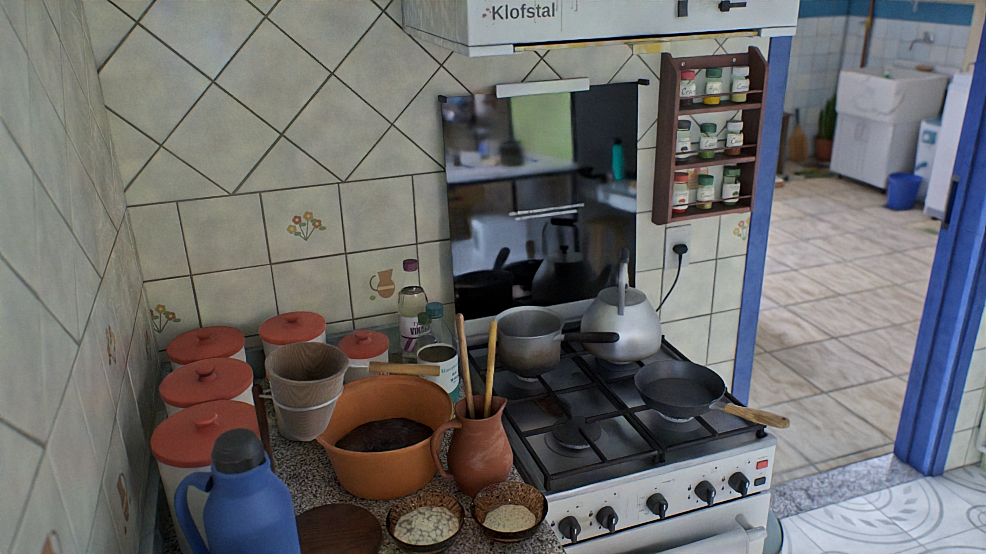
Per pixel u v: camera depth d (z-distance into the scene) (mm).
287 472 1399
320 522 1250
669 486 1418
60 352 872
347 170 1633
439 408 1412
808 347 3598
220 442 967
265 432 1130
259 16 1469
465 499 1318
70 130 1106
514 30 1173
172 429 1179
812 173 6307
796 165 6559
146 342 1489
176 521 1177
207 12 1437
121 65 1422
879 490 2651
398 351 1808
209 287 1626
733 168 1906
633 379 1700
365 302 1756
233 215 1588
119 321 1251
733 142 1867
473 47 1163
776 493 2645
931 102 5510
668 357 1788
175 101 1474
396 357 1788
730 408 1435
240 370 1374
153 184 1515
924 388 2654
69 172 1061
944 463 2695
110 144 1438
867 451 2851
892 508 2561
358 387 1450
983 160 2315
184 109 1485
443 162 1696
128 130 1465
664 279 2013
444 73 1626
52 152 980
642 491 1400
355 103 1587
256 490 977
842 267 4474
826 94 6620
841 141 6011
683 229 1966
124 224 1450
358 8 1522
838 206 5512
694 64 1803
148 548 1128
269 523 981
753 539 1449
